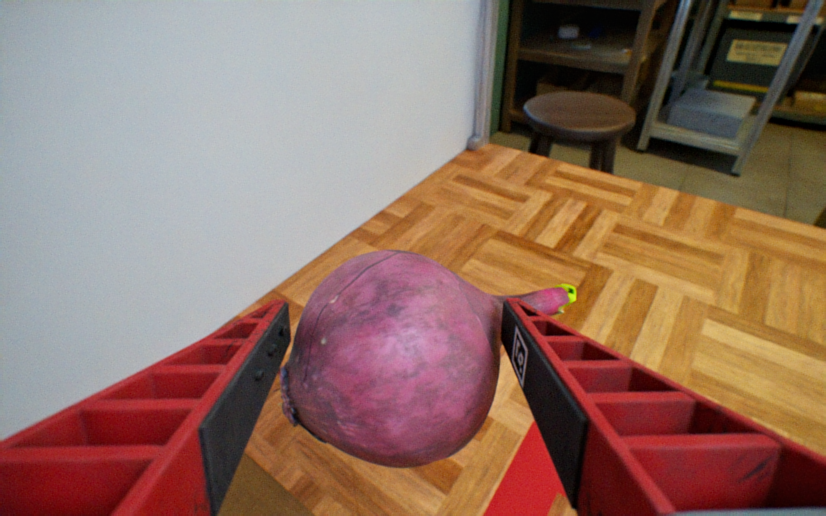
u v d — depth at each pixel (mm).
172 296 381
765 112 1918
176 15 308
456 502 301
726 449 74
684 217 559
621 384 102
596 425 79
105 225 317
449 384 121
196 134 349
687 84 2490
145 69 303
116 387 89
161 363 99
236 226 410
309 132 443
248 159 396
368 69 481
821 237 518
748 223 544
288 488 312
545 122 1105
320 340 127
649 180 2114
